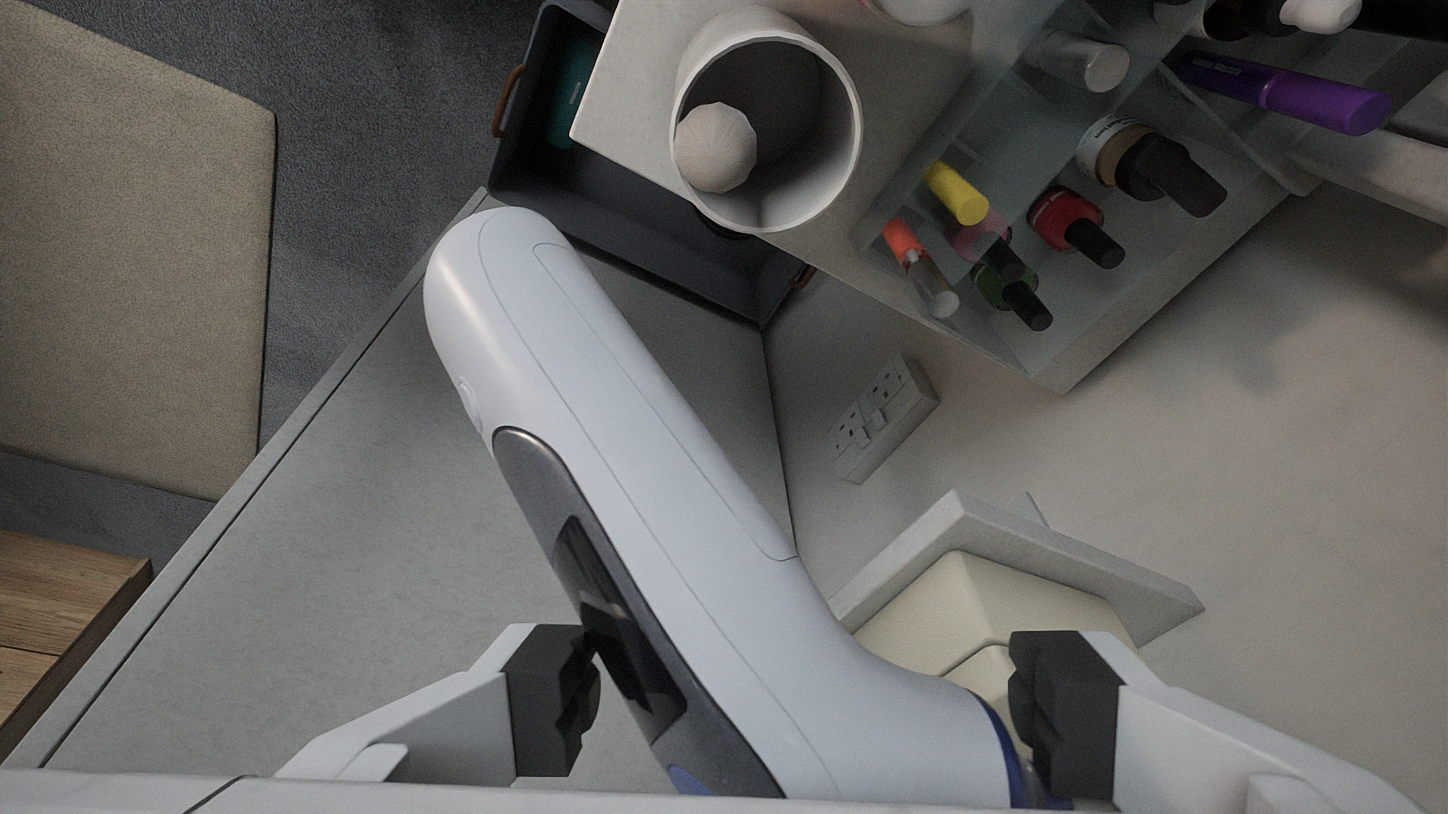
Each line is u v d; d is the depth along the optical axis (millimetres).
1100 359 466
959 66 335
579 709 101
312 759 72
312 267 1189
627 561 85
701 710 77
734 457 840
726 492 91
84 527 1619
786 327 1120
